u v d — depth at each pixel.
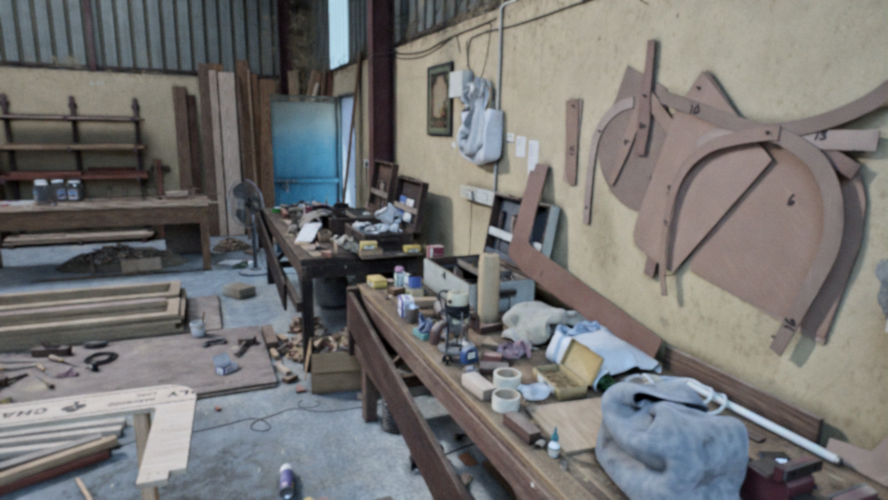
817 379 1.721
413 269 4.250
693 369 2.099
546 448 1.650
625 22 2.386
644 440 1.310
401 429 2.485
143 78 8.485
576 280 2.643
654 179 2.257
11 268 6.773
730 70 1.931
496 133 3.403
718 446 1.290
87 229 8.554
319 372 3.704
